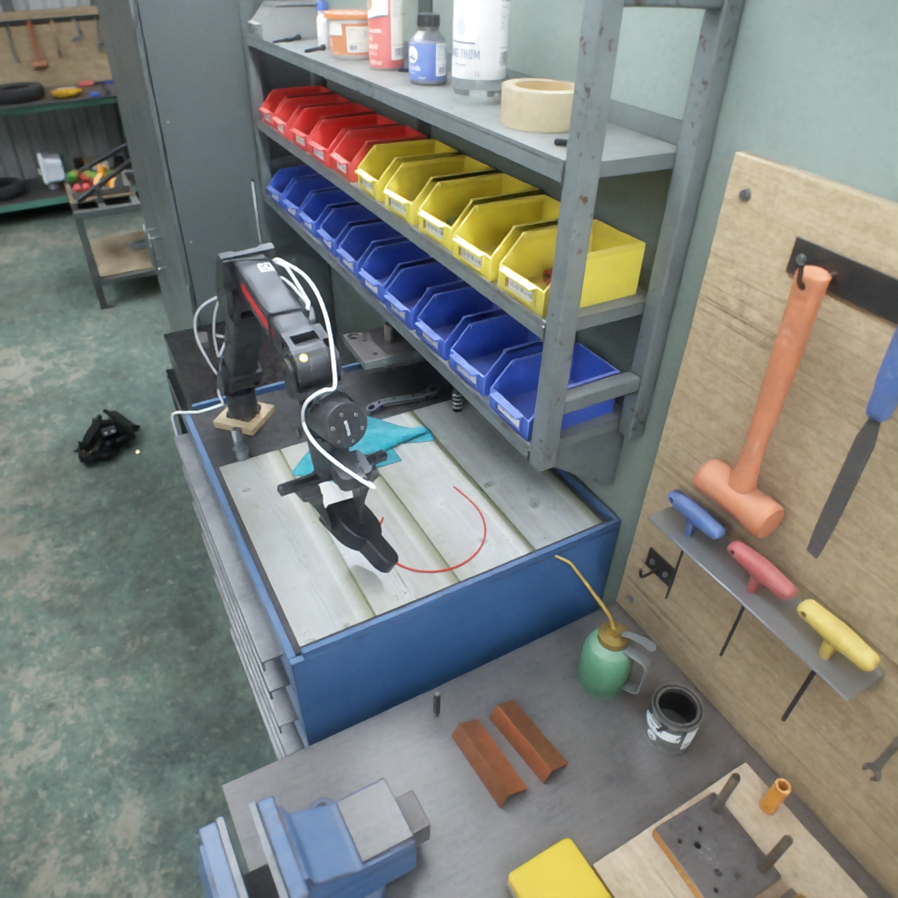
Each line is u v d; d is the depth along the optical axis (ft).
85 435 9.499
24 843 5.368
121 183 12.594
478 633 3.776
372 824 2.631
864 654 2.375
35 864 5.245
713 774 3.193
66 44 16.477
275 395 4.845
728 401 2.830
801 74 2.216
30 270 14.353
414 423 4.613
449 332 4.108
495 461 4.313
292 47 4.783
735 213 2.527
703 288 2.773
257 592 3.529
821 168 2.259
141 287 13.728
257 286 3.198
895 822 2.627
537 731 3.318
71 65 16.787
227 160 6.051
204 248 6.394
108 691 6.533
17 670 6.667
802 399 2.505
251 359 4.066
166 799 5.730
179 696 6.526
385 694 3.659
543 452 3.153
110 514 8.494
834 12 2.053
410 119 4.720
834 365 2.347
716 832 2.887
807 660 2.547
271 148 6.182
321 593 3.437
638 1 2.103
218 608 7.390
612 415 3.489
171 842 5.449
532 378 3.561
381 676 3.539
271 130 5.417
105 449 9.444
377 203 3.979
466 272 3.285
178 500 8.736
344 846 2.572
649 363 3.172
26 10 15.680
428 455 4.343
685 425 3.098
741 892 2.692
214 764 6.000
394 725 3.369
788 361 2.324
